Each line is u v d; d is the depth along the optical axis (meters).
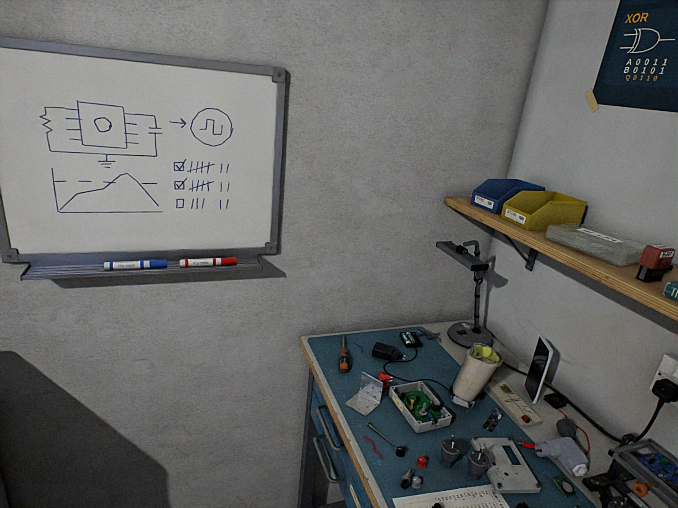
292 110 1.035
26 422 1.107
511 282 1.314
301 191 1.118
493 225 1.057
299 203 1.129
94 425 1.173
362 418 0.970
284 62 0.990
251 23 0.939
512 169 1.294
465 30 1.102
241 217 1.080
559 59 1.124
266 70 0.969
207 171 1.011
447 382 1.122
